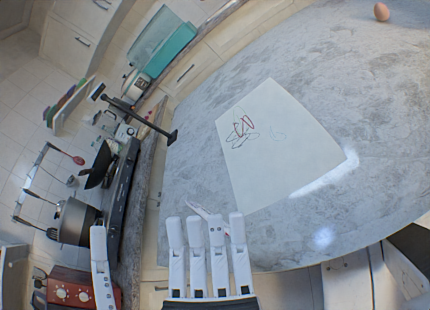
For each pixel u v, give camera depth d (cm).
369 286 16.7
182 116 65.9
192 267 10.8
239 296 8.1
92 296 25.6
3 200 31.1
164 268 48.7
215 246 12.2
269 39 45.2
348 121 18.2
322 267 30.7
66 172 73.6
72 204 47.0
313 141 21.9
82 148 89.8
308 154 21.7
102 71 128.0
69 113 85.9
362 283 18.8
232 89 46.7
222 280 9.9
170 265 11.0
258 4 58.1
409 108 10.0
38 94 67.5
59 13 51.2
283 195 22.0
